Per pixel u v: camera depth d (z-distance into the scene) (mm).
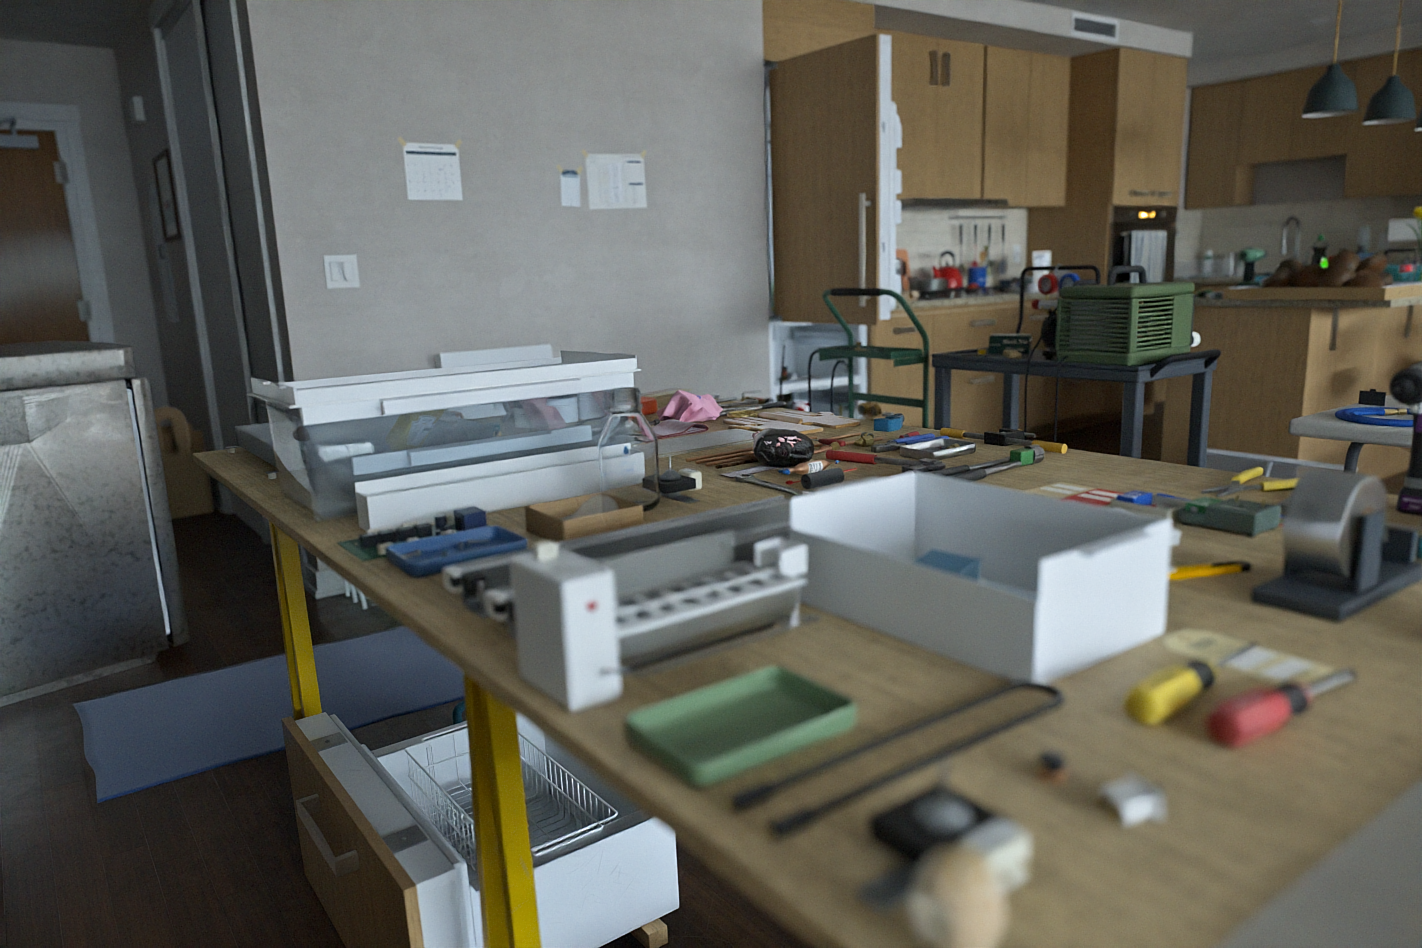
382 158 3560
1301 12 5940
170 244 5196
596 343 4188
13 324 5645
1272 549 1131
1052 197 6406
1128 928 507
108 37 5480
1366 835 579
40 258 5671
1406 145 6583
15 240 5591
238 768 2383
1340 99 4226
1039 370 3105
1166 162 6509
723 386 4617
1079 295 2970
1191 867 555
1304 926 504
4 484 2709
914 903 491
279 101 3335
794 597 913
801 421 2098
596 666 781
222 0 3716
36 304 5693
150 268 5918
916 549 1126
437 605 1045
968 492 1052
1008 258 6691
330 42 3400
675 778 673
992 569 1042
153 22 4493
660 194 4260
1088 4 5558
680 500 1470
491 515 1427
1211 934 500
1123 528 910
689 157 4317
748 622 890
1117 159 6190
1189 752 682
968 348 5636
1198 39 6598
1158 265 6501
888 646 889
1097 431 6438
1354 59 6754
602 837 1588
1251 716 681
